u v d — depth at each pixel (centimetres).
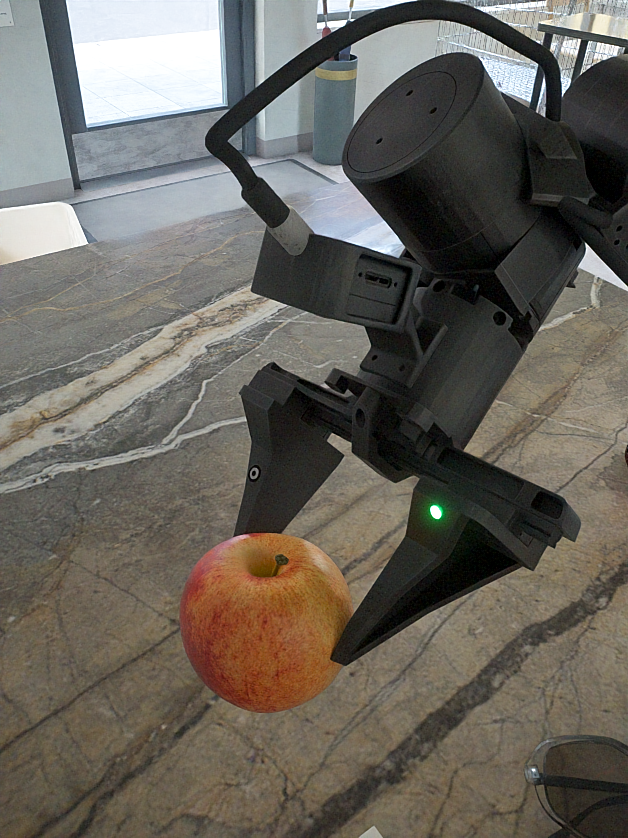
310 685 26.6
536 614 50.4
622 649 48.3
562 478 61.5
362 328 79.8
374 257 23.5
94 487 58.9
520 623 49.7
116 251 92.9
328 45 20.6
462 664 47.1
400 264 23.8
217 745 42.3
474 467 27.3
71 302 82.3
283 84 20.3
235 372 72.4
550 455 63.8
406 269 24.5
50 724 43.0
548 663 47.3
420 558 25.3
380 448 30.0
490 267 27.8
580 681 46.3
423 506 24.8
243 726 43.3
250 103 20.0
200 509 57.3
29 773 40.7
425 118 24.9
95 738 42.4
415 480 60.8
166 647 47.4
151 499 58.0
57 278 86.7
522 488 25.4
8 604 49.6
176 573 52.2
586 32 165.6
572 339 79.4
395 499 58.9
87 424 65.2
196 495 58.6
